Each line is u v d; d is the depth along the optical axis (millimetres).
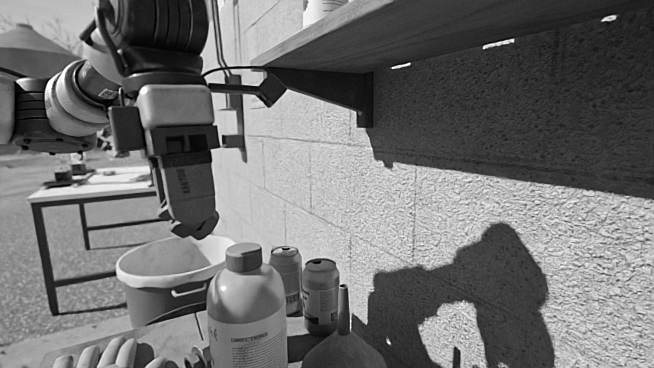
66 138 452
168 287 1227
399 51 431
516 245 417
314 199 912
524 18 299
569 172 358
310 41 377
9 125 424
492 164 436
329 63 511
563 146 360
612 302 335
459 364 518
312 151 894
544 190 381
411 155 566
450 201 502
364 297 739
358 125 657
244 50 1337
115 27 265
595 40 326
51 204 2080
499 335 451
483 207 453
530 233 400
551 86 365
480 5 264
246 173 1498
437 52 441
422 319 581
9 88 430
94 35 298
